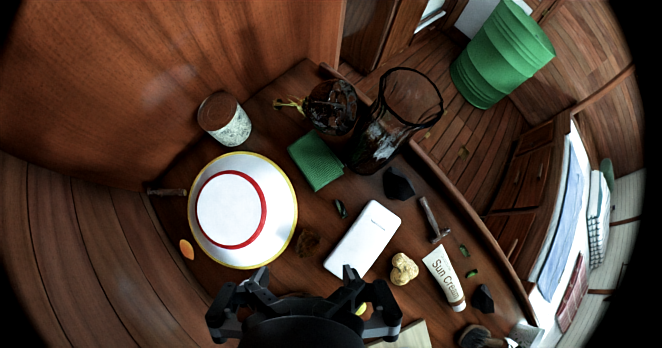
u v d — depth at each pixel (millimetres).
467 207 294
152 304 161
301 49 385
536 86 1040
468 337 214
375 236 299
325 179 329
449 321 252
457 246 301
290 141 364
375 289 133
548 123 812
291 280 294
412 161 351
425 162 322
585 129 547
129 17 112
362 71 1418
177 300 209
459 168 1226
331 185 341
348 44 1301
